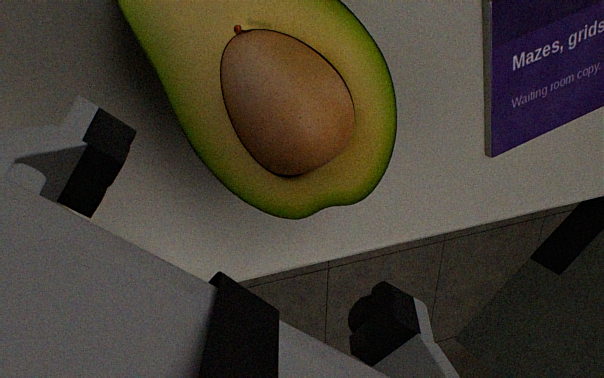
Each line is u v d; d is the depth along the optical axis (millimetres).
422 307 166
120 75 213
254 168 213
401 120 271
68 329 80
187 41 188
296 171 211
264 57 189
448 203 309
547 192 335
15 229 84
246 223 266
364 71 211
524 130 297
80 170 125
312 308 1311
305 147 200
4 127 207
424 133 280
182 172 241
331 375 108
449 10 253
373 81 214
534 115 295
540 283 1472
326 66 200
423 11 248
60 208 93
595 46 288
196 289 100
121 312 87
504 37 264
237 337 93
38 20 195
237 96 194
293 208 226
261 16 192
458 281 1460
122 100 218
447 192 305
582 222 1466
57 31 198
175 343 90
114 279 90
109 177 126
